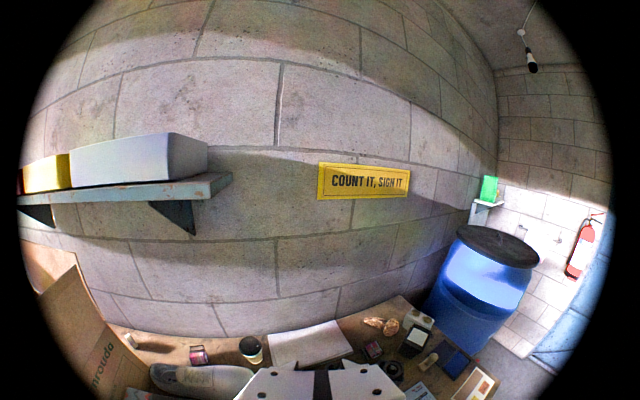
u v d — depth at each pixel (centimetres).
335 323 49.7
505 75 60.9
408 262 60.9
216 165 29.6
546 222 48.7
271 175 34.2
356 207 43.7
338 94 34.6
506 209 85.4
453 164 58.6
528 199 65.4
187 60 20.9
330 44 30.4
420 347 29.9
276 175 34.6
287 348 38.2
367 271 52.2
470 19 36.6
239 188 32.4
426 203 55.7
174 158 14.5
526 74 41.5
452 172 59.4
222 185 21.7
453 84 49.6
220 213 32.0
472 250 47.2
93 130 14.4
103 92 13.1
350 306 54.7
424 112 45.6
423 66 41.5
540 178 54.0
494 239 47.9
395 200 48.6
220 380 20.3
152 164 13.0
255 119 30.2
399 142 44.1
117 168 10.9
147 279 27.2
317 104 33.7
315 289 46.1
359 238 46.9
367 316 54.3
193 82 23.2
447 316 48.6
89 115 12.5
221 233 33.0
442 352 31.3
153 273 27.8
